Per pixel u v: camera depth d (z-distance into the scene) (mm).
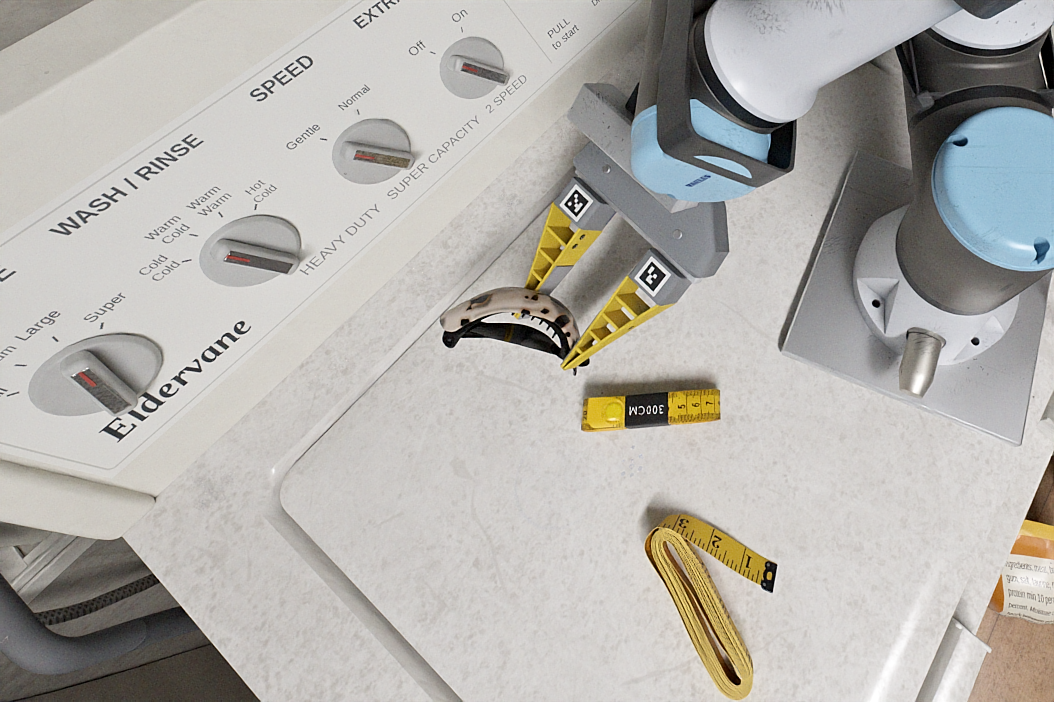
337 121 435
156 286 385
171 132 371
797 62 241
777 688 382
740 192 292
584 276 501
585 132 353
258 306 428
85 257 359
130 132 359
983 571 451
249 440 433
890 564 416
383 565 402
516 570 404
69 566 617
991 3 199
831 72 245
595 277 501
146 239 376
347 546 406
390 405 447
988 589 446
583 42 570
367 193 462
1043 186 318
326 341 467
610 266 506
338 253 458
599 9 574
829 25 225
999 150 327
